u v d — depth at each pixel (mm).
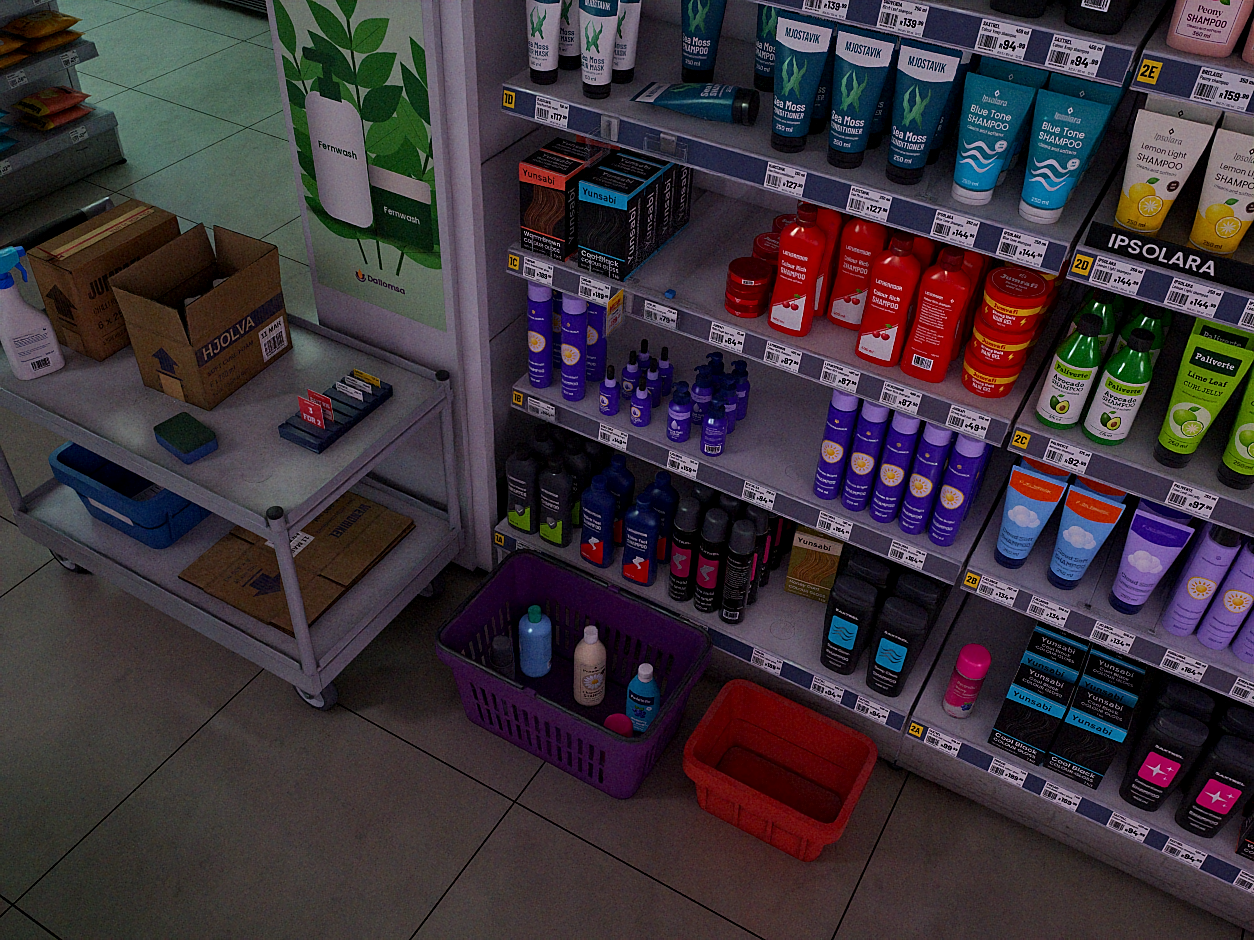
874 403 1810
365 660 2305
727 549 2061
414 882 1947
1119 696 1880
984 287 1791
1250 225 1528
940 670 2099
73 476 2185
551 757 2115
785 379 2231
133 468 1923
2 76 3368
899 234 1642
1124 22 1365
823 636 2057
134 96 4282
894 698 2046
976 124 1484
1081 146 1438
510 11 1899
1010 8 1364
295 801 2056
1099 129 1425
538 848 2005
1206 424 1544
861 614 1964
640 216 1876
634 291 1891
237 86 4385
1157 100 1443
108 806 2034
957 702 1993
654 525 2119
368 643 2166
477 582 2478
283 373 2109
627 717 2040
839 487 1957
